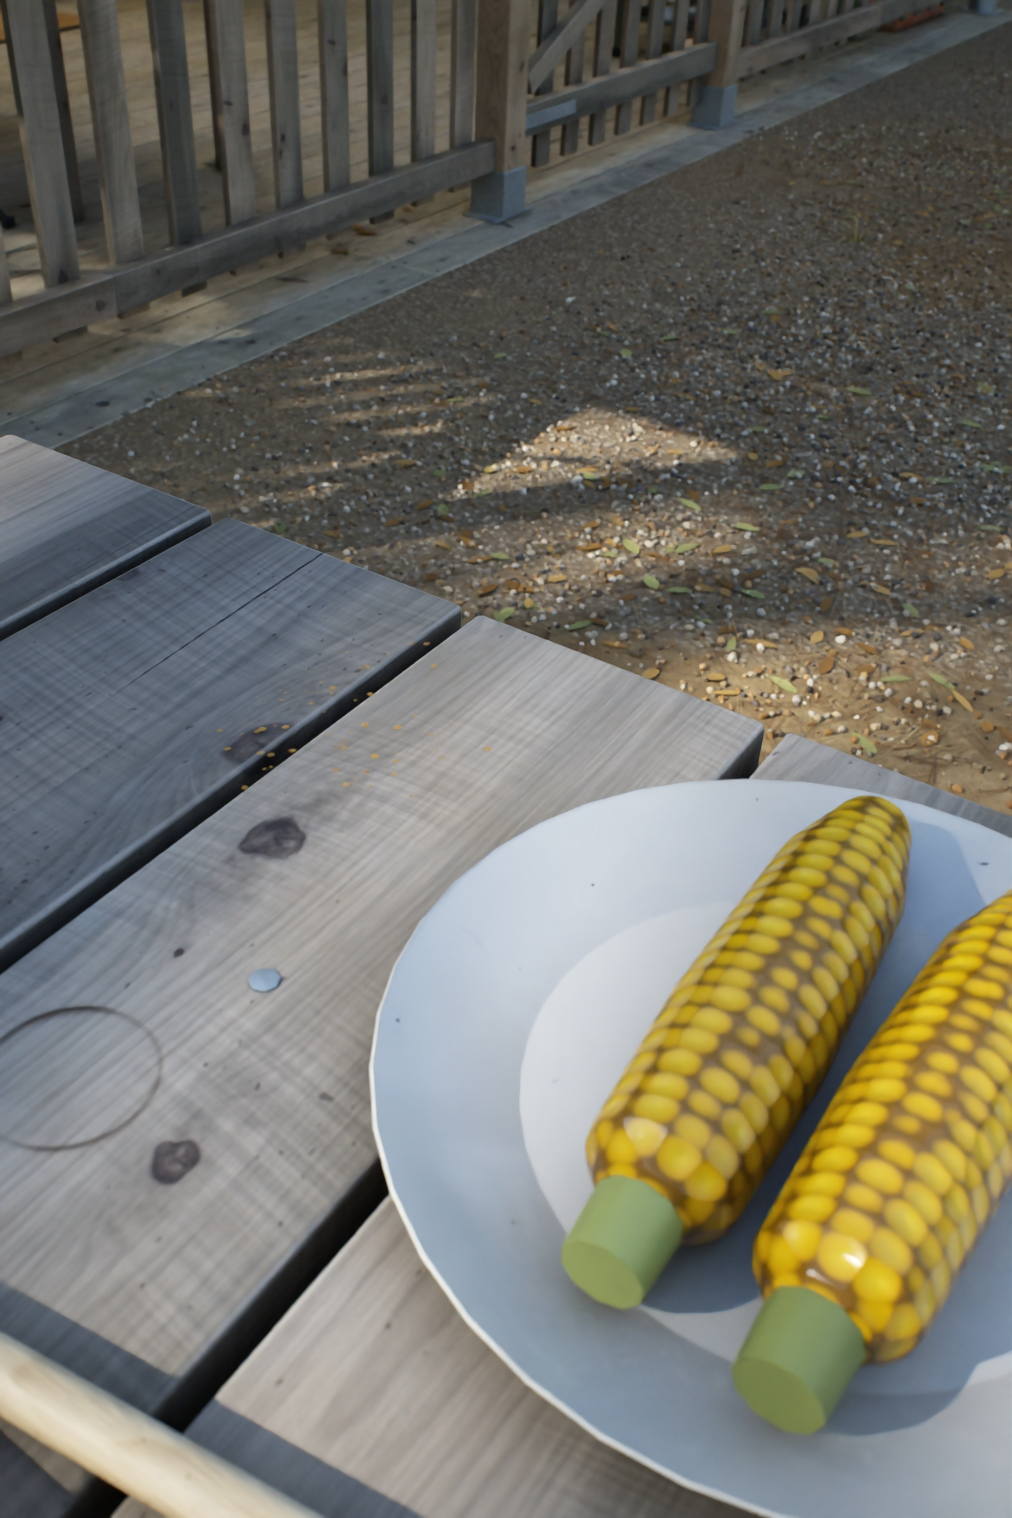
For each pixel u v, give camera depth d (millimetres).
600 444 2472
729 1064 352
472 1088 389
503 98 3312
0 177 3595
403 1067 383
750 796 481
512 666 575
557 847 458
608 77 3712
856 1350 307
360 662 573
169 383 2611
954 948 394
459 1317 346
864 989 398
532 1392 332
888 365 2812
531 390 2645
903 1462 308
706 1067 350
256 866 473
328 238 3066
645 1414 311
